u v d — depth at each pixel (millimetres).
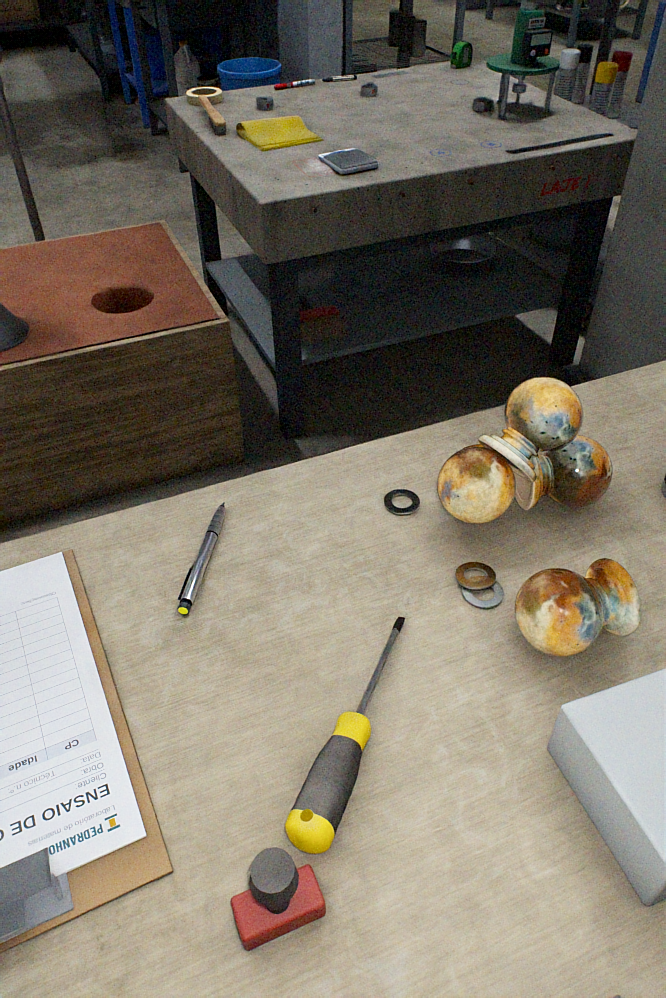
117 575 695
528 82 5018
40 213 3489
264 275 2514
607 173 2007
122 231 2237
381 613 658
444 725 577
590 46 2666
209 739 571
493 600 663
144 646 635
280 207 1710
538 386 670
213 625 651
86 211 3499
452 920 476
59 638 636
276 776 548
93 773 546
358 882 494
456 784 542
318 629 646
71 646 630
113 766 550
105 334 1798
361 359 2528
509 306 2335
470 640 635
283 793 539
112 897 486
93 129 4398
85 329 1816
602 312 2187
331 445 2189
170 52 3490
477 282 2456
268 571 696
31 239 3278
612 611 607
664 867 446
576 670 612
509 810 527
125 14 4010
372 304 2357
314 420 2280
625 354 2146
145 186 3722
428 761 555
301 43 3416
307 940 469
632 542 717
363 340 2198
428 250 2638
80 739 567
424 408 2318
